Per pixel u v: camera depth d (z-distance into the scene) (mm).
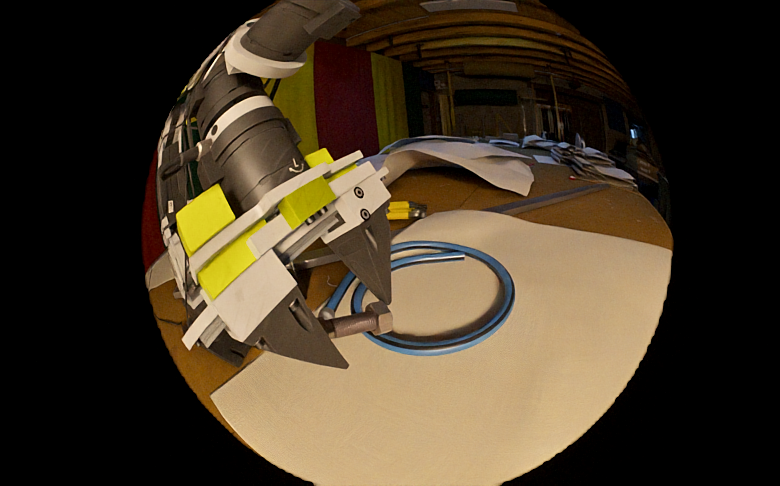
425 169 1353
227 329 90
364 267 169
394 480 105
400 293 382
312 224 135
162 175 55
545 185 921
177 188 200
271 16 50
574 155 1435
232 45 52
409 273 431
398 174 965
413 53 4128
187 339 54
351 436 161
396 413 191
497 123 5655
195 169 1439
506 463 102
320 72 2606
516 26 2091
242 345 255
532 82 4686
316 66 2508
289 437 142
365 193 163
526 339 260
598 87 3468
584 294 305
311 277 444
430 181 1067
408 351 259
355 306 334
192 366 177
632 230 462
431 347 257
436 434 163
